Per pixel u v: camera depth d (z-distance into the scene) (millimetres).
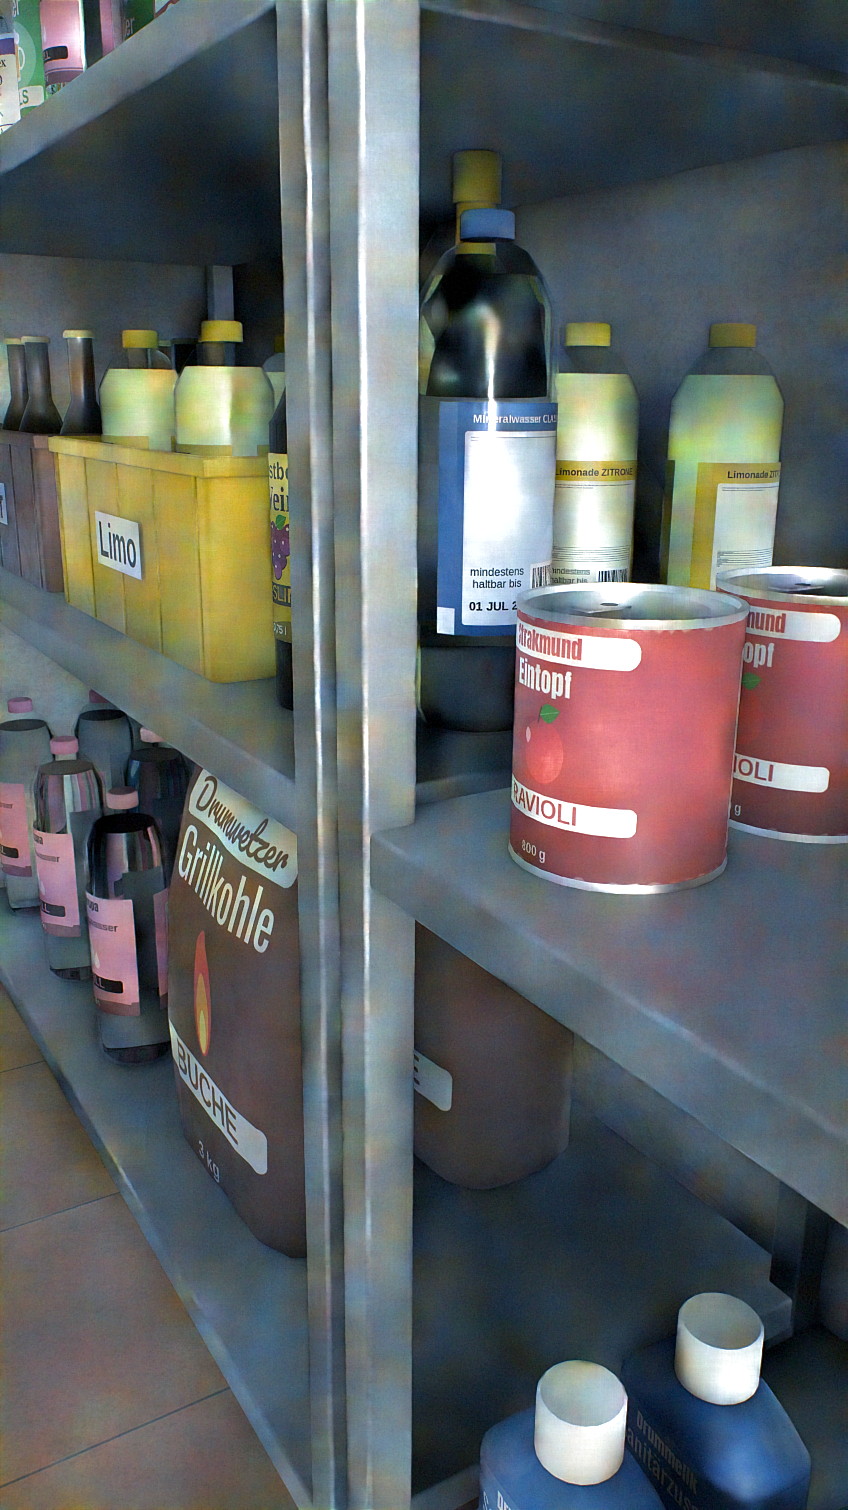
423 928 1070
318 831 624
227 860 1015
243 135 819
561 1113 1116
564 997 457
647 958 453
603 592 562
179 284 1734
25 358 1399
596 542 845
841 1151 348
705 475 827
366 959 598
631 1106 1192
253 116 762
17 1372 1024
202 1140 1101
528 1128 1094
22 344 1460
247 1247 1030
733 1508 648
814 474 888
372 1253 650
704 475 828
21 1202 1238
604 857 508
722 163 920
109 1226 1204
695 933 474
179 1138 1179
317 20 517
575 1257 1022
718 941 468
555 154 873
